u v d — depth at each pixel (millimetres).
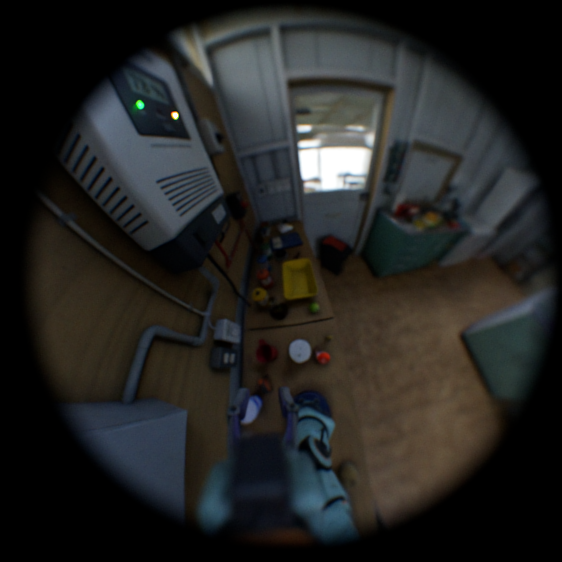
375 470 373
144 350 132
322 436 162
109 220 102
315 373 440
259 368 481
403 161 760
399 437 497
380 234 1326
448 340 855
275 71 322
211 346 336
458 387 537
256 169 887
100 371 63
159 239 158
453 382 590
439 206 869
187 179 186
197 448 136
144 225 130
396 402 702
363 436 596
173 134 124
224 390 318
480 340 553
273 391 413
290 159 853
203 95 268
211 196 279
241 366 555
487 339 484
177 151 146
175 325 230
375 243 1471
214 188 293
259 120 586
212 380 287
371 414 703
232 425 55
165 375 163
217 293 437
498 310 715
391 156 784
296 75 337
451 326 928
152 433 57
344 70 290
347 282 1673
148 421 62
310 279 714
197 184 219
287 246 977
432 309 1139
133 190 89
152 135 88
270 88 412
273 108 527
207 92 286
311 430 183
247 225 910
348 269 1814
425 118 427
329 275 1801
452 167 707
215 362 303
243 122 579
